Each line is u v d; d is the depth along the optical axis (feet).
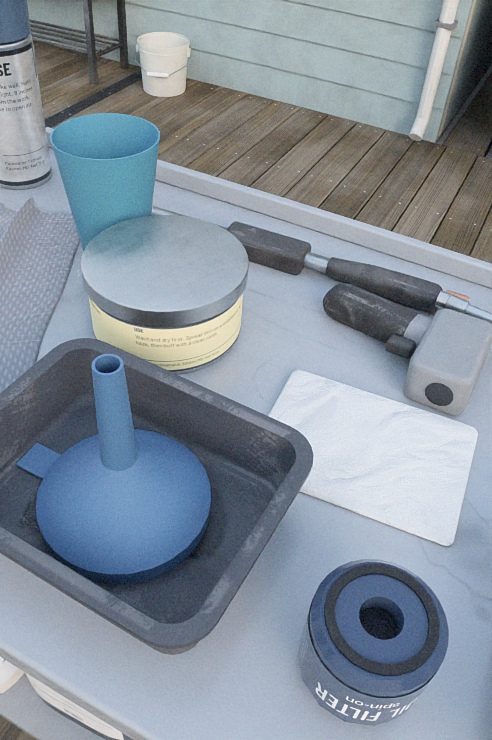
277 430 1.336
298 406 1.589
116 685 1.106
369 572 1.053
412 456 1.495
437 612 1.014
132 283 1.560
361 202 8.009
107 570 1.201
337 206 7.897
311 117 9.802
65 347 1.474
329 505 1.406
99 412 1.114
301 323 1.844
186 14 9.982
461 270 2.031
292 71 9.786
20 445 1.420
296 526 1.363
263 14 9.452
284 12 9.300
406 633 0.986
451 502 1.413
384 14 8.676
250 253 2.013
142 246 1.675
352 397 1.622
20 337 1.722
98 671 1.121
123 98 9.898
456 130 9.846
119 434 1.146
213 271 1.616
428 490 1.431
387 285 1.897
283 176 8.363
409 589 1.040
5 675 2.968
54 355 1.453
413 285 1.883
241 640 1.179
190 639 1.011
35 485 1.378
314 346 1.777
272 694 1.113
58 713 3.017
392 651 0.964
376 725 1.085
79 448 1.354
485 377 1.731
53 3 10.962
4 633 1.157
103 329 1.628
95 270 1.588
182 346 1.594
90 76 10.180
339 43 9.202
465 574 1.304
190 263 1.634
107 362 1.091
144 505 1.222
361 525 1.374
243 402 1.610
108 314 1.568
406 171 8.711
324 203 7.929
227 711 1.088
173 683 1.116
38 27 10.814
